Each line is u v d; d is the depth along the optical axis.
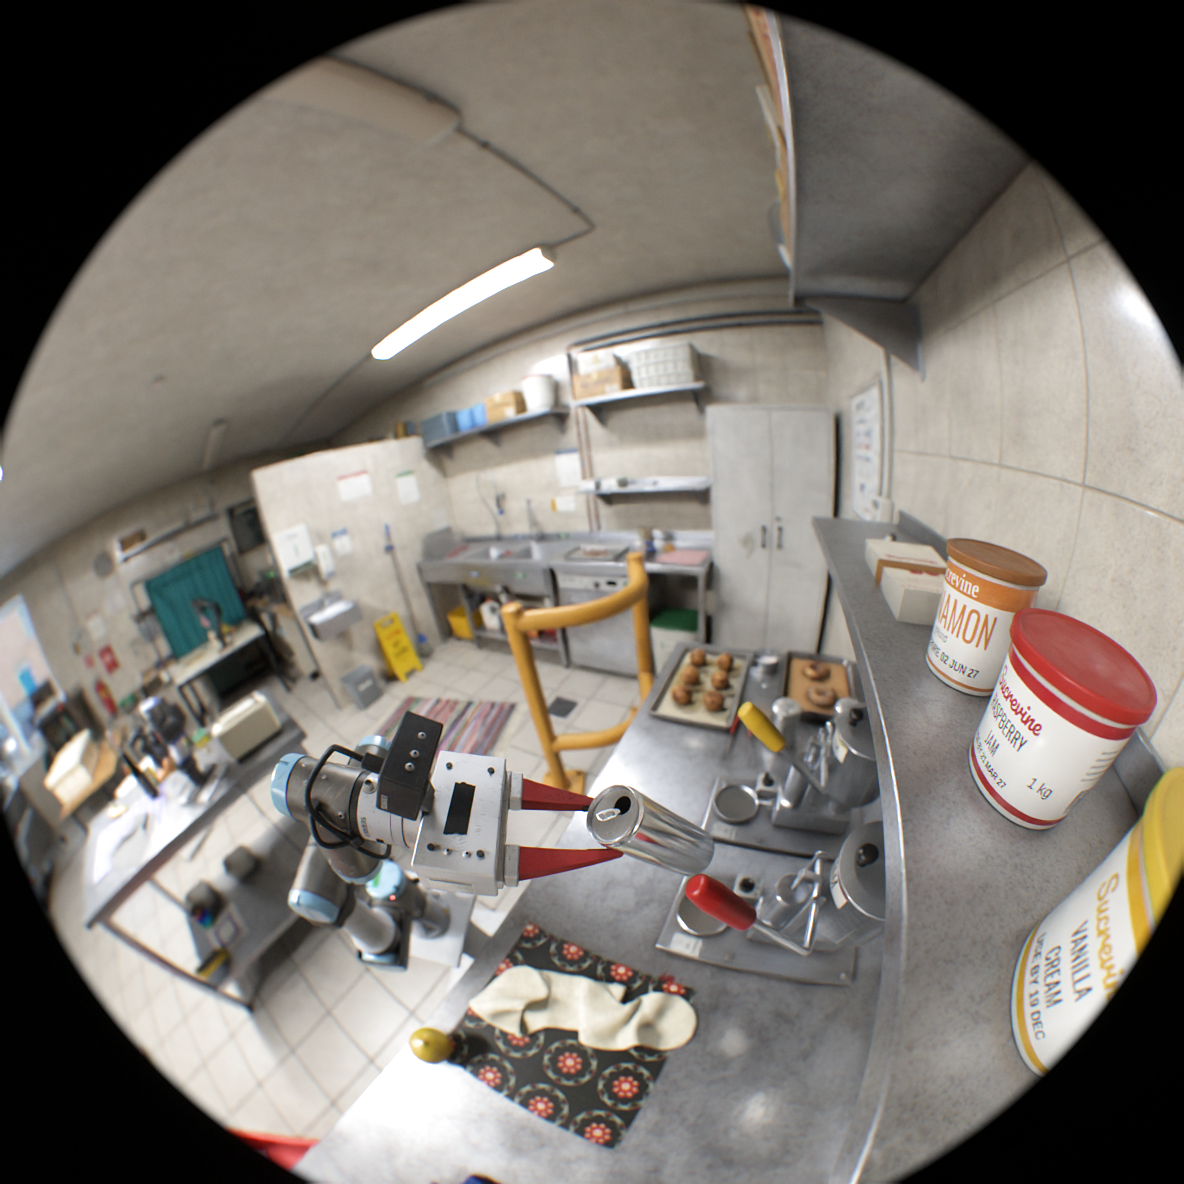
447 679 2.911
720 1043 0.266
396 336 1.687
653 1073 0.238
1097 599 0.129
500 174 0.594
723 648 1.221
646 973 0.392
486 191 0.672
